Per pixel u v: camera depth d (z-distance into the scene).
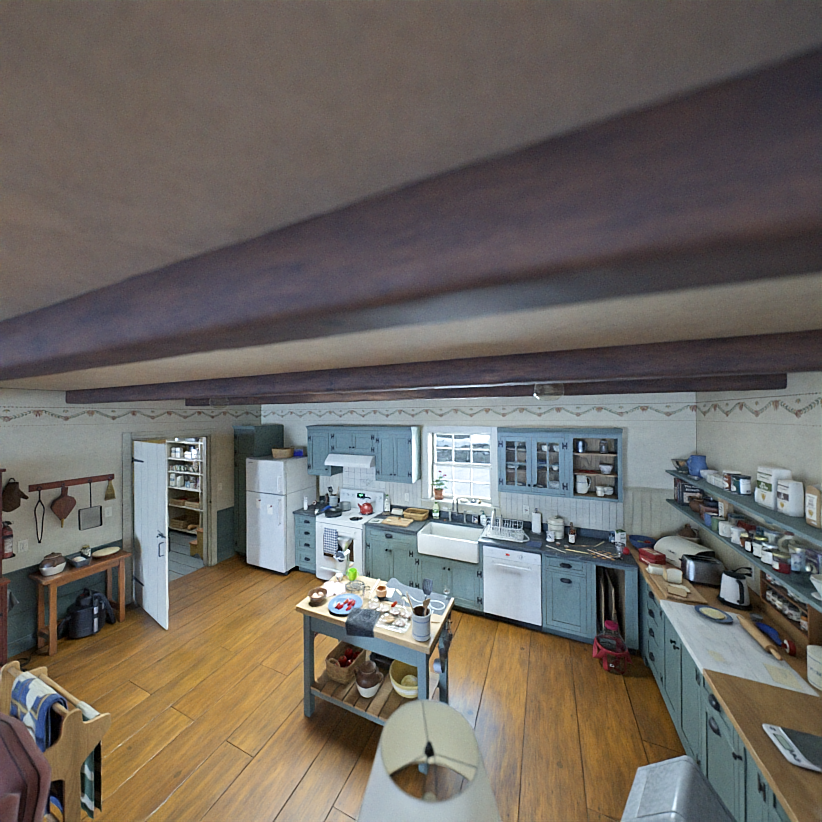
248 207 0.444
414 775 2.049
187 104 0.296
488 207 0.358
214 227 0.490
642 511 3.462
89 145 0.341
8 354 0.928
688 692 2.048
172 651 3.148
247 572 4.727
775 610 2.060
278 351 1.436
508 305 0.441
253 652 3.126
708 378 2.202
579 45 0.251
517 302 0.432
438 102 0.296
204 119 0.311
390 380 1.815
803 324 1.054
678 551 2.956
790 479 1.913
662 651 2.483
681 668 2.147
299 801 1.916
